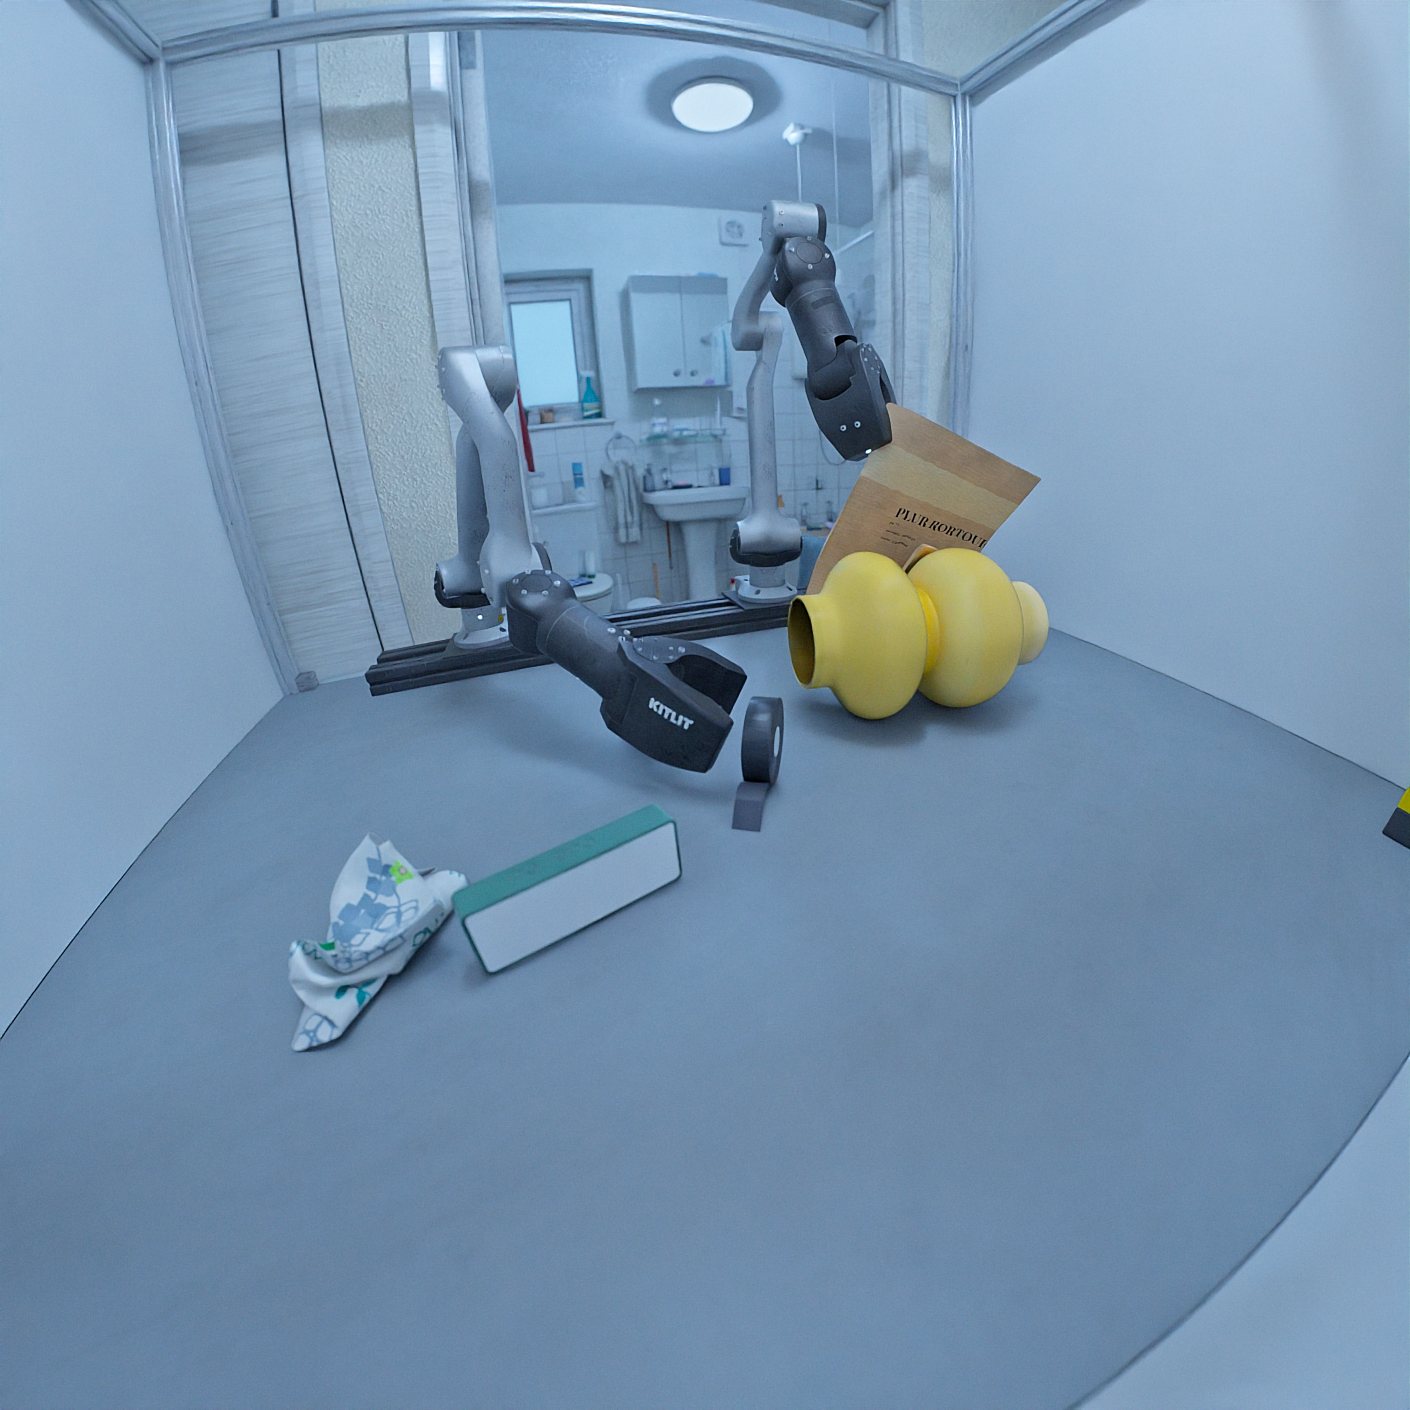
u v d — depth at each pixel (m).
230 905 0.374
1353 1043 0.211
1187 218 0.470
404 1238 0.184
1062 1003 0.283
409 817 0.489
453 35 0.539
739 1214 0.202
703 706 0.457
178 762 0.516
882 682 0.528
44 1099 0.201
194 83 0.429
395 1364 0.138
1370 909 0.290
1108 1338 0.134
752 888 0.396
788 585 0.947
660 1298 0.170
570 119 1.451
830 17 0.710
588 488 2.814
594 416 2.675
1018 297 0.765
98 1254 0.142
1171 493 0.627
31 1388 0.083
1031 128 0.607
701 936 0.357
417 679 0.780
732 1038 0.287
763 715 0.474
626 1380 0.142
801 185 2.087
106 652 0.419
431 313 0.727
